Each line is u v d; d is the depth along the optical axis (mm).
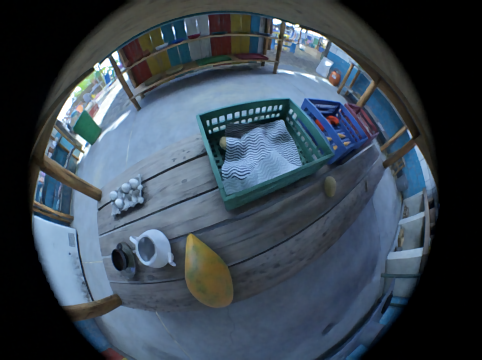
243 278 322
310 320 389
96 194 367
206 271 237
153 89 1199
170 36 563
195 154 460
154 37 465
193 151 465
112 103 1371
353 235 570
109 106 1353
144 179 431
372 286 340
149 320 382
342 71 1061
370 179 426
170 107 973
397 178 728
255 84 1086
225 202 261
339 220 367
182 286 307
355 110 547
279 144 455
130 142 853
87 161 850
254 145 426
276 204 396
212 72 1235
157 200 402
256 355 297
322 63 1261
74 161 793
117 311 331
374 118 825
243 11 79
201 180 425
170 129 863
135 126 926
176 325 403
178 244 355
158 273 316
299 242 353
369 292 325
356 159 466
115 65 359
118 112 1116
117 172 754
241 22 612
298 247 348
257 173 395
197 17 427
